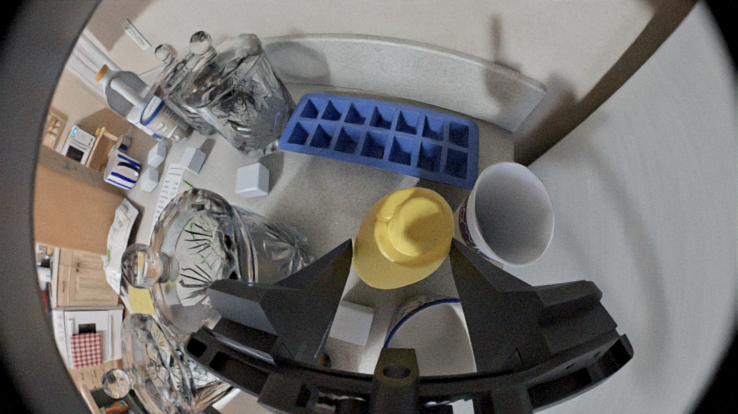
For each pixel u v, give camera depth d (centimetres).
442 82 24.2
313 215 26.2
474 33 17.1
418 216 7.5
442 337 19.4
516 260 12.7
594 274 9.7
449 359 15.8
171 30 22.8
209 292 5.5
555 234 16.7
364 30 22.1
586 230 12.1
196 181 30.4
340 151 27.1
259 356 5.1
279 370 5.0
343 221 25.6
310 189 27.3
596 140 11.7
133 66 34.4
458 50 20.4
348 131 26.6
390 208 9.7
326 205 26.4
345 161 26.8
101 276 89.6
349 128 26.0
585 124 13.3
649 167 5.4
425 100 28.8
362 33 22.7
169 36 24.4
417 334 20.1
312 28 23.3
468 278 8.5
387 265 10.6
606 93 12.4
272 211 27.0
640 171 6.3
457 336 17.5
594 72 11.7
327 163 28.1
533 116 23.8
